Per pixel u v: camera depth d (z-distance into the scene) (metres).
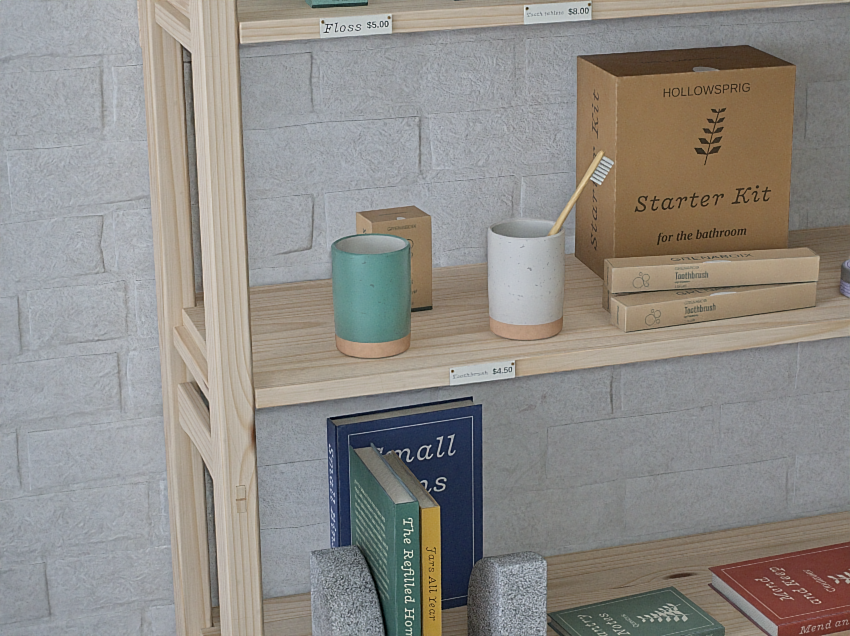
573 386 2.152
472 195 2.049
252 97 1.945
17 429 1.974
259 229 1.988
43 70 1.877
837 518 2.279
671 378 2.188
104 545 2.040
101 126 1.908
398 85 1.989
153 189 1.906
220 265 1.658
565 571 2.154
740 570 2.102
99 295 1.958
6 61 1.863
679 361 2.184
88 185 1.921
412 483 1.878
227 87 1.615
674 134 1.935
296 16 1.627
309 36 1.624
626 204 1.945
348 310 1.764
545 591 1.899
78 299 1.952
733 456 2.244
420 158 2.021
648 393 2.184
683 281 1.871
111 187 1.928
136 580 2.061
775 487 2.272
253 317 1.895
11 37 1.857
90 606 2.054
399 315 1.770
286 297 1.955
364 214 1.887
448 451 2.015
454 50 1.996
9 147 1.889
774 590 2.055
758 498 2.269
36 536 2.011
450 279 2.005
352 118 1.986
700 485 2.240
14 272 1.924
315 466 2.086
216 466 1.735
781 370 2.229
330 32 1.626
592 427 2.174
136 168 1.930
